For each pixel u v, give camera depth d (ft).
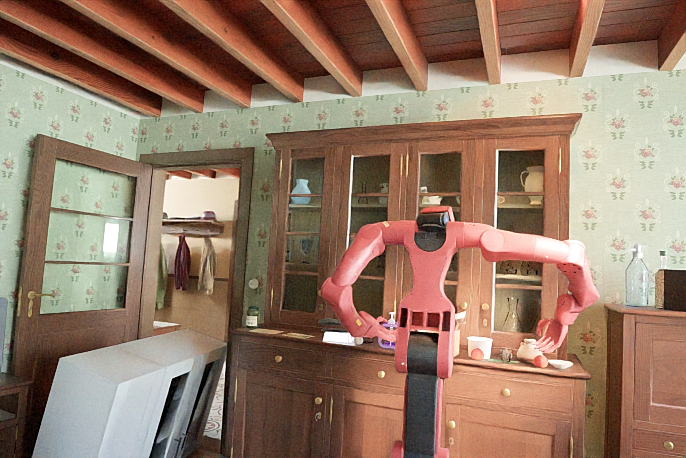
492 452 6.178
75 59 9.119
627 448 5.889
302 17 6.739
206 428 11.169
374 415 6.870
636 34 7.196
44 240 8.779
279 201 8.769
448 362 4.973
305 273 8.406
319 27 7.307
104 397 6.493
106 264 10.113
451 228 5.376
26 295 8.463
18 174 8.800
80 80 9.247
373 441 6.834
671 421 5.730
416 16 7.151
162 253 20.140
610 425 6.690
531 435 6.026
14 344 8.348
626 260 7.187
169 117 11.274
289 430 7.386
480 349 6.422
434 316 5.362
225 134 10.537
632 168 7.281
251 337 7.832
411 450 5.163
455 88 8.554
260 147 10.121
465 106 8.446
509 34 7.505
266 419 7.568
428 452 5.100
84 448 6.483
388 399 6.808
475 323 7.159
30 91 8.970
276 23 7.605
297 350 7.469
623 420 5.943
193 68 8.514
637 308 6.210
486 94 8.318
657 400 5.832
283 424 7.438
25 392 7.526
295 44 8.322
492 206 7.239
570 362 6.180
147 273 11.425
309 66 9.234
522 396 6.105
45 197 8.782
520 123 7.093
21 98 8.804
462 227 5.344
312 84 9.769
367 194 8.091
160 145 11.294
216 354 9.550
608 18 6.806
